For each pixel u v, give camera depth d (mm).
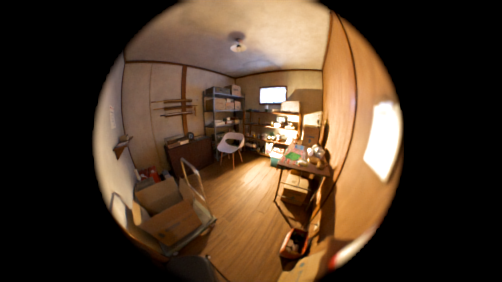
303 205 1202
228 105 2599
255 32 887
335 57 658
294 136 2624
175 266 182
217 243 703
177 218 554
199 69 1984
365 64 200
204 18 510
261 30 834
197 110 2300
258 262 508
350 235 168
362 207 200
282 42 1064
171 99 1649
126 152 850
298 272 234
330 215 485
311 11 301
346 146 569
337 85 813
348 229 210
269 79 2552
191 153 1920
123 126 857
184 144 1778
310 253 384
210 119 2723
